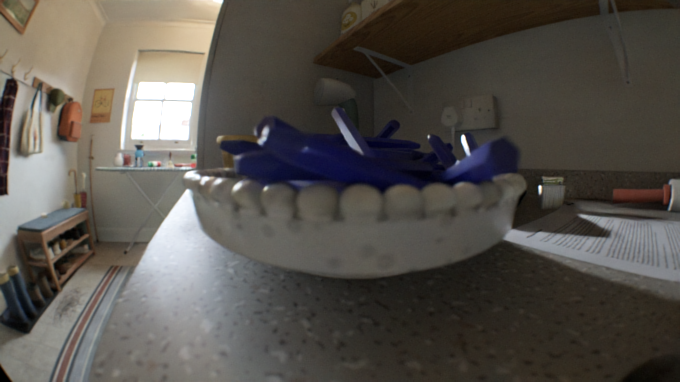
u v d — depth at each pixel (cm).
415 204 6.8
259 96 62.9
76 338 30.4
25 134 48.1
